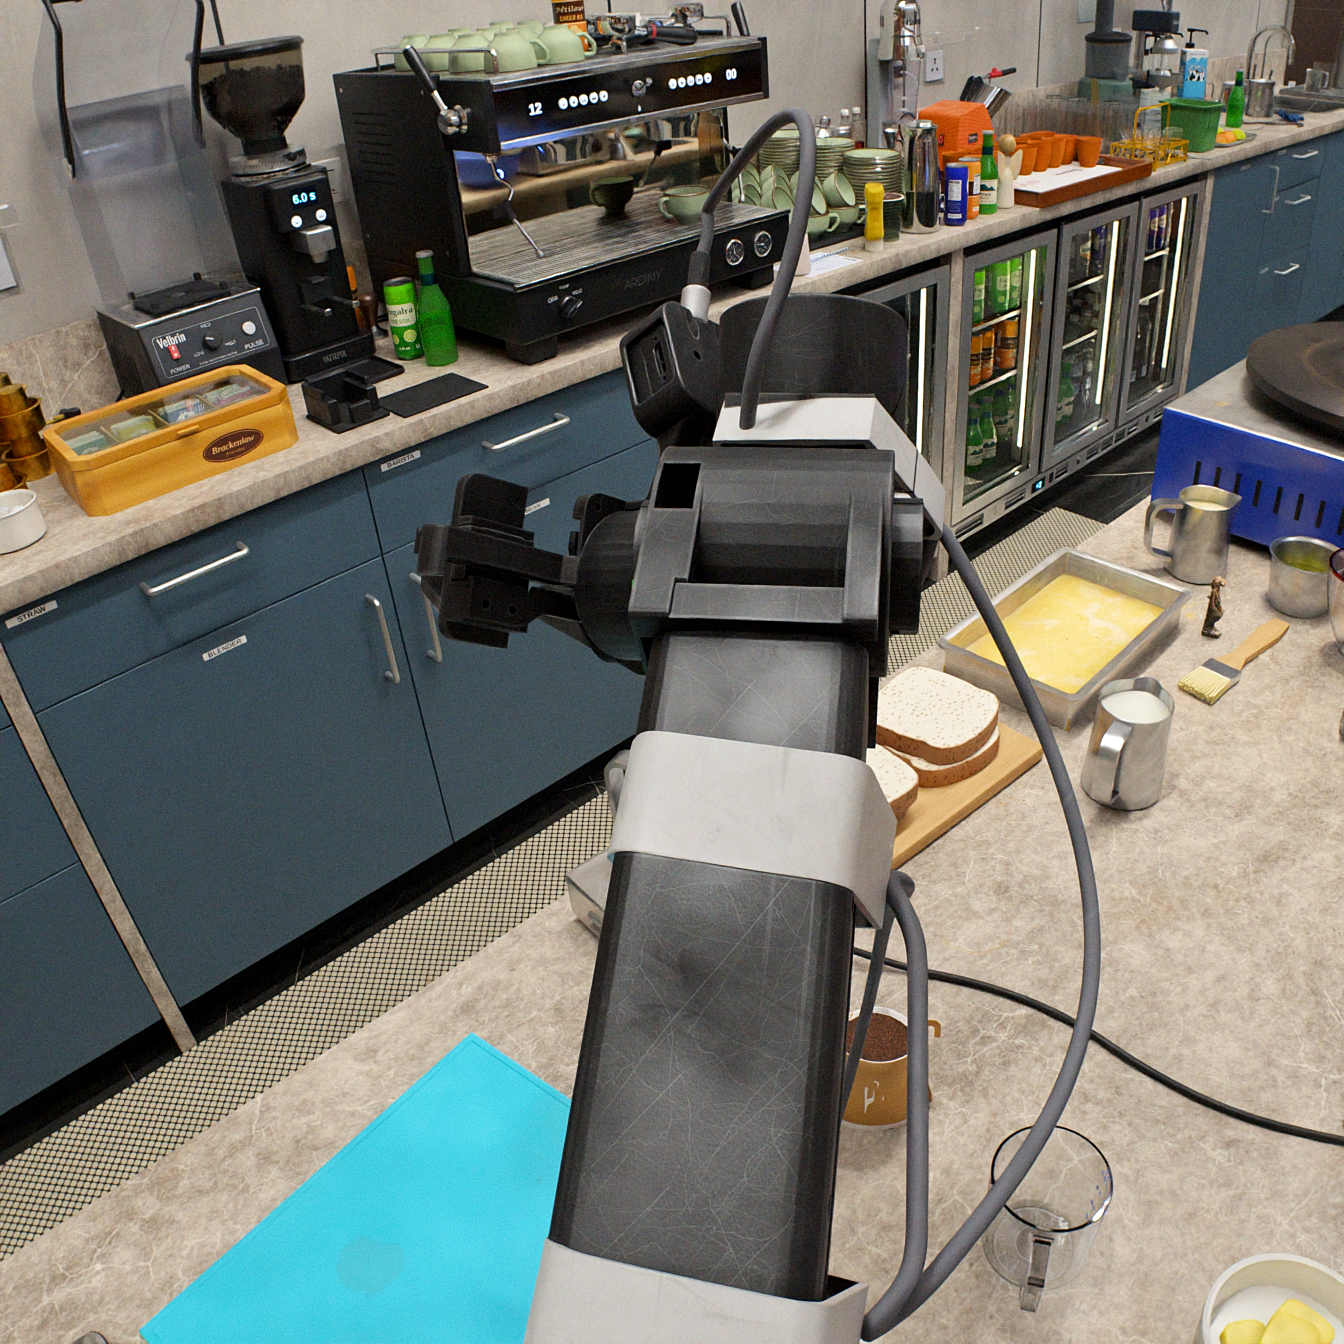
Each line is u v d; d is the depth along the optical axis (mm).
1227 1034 770
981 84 3208
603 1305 189
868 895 251
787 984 220
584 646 2333
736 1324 185
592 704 2415
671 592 268
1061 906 885
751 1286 191
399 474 1876
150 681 1700
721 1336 184
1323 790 969
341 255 2025
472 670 2150
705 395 406
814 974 221
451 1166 727
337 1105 774
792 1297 190
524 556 403
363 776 2063
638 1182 203
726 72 2060
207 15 1902
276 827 1969
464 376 2001
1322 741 1025
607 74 1889
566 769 2436
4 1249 1670
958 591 3142
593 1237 199
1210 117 3403
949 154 3073
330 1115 767
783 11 2807
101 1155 1816
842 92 3064
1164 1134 710
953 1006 814
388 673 2006
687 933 228
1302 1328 573
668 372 407
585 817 2473
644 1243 197
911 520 287
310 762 1969
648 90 1959
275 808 1953
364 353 2108
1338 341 1379
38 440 1771
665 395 404
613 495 2229
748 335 352
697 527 279
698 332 421
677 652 265
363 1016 2051
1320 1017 773
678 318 414
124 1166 1797
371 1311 645
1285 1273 603
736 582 280
